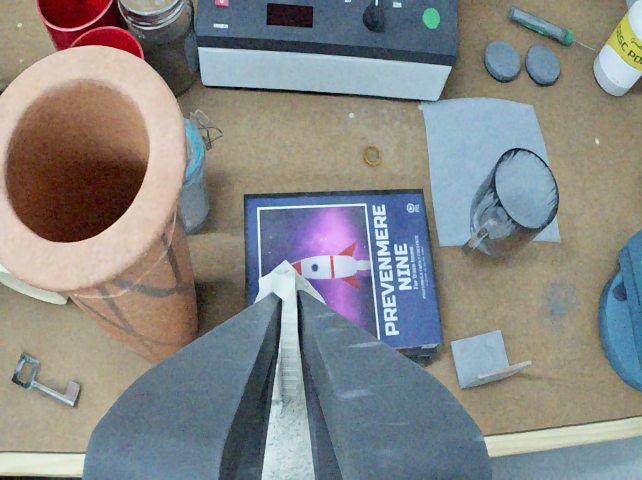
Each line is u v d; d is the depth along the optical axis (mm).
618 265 599
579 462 900
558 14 724
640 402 545
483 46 682
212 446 70
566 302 574
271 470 192
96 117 293
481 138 632
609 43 656
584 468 883
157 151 255
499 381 535
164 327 378
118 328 342
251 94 613
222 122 596
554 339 558
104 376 490
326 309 127
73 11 557
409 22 559
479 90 656
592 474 859
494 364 538
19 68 589
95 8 568
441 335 500
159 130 258
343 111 620
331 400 90
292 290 130
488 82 663
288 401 153
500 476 1222
